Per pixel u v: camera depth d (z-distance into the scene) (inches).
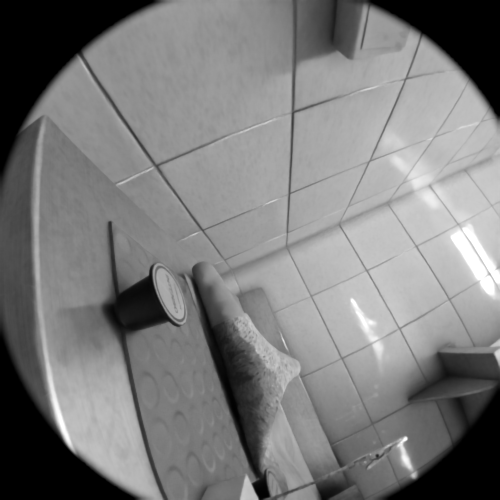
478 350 19.55
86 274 4.38
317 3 7.67
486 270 28.47
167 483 3.59
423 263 29.63
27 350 2.71
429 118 17.83
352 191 24.69
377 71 11.86
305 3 7.57
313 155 16.67
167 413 4.81
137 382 4.35
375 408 24.70
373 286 29.27
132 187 12.59
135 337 4.99
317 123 13.98
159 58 7.69
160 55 7.61
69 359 3.14
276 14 7.73
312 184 20.23
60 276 3.66
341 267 30.40
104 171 10.91
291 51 9.38
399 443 4.23
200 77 8.98
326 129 14.76
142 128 9.89
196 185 14.61
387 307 28.34
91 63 6.69
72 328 3.47
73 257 4.18
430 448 22.37
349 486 22.06
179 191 14.45
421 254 30.12
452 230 30.74
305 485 4.19
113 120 8.99
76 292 3.90
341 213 29.10
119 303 4.54
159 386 5.02
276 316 29.04
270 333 27.67
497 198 31.76
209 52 8.23
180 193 14.64
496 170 33.42
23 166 3.93
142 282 4.65
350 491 19.35
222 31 7.69
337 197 24.52
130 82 7.99
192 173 13.59
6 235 3.40
